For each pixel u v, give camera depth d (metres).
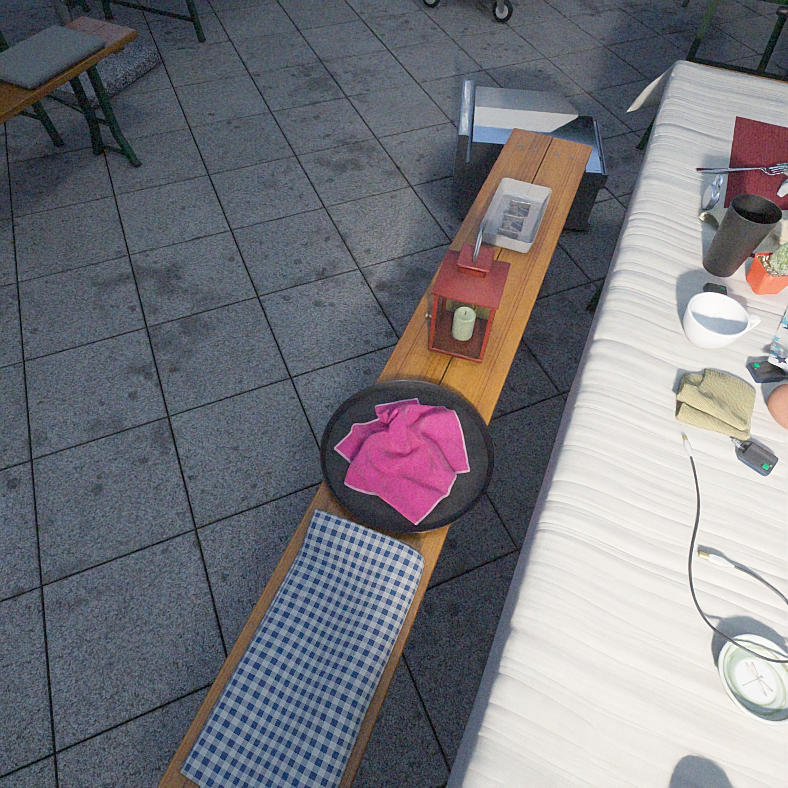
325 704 0.862
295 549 1.052
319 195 2.422
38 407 1.775
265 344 1.943
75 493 1.613
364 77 3.003
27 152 2.544
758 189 1.229
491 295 1.152
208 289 2.085
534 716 0.641
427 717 1.326
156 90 2.882
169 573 1.491
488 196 1.674
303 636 0.952
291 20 3.382
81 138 2.617
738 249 1.008
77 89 2.283
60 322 1.977
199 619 1.427
